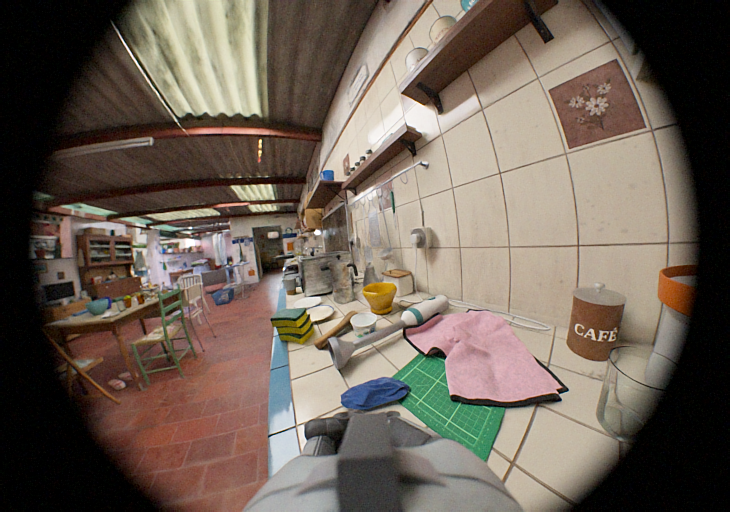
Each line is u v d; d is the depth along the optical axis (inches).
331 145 58.49
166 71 22.14
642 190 3.87
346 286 25.13
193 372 38.10
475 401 6.06
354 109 38.12
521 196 11.77
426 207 22.82
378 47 24.99
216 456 15.86
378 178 33.02
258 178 103.52
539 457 2.58
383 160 28.27
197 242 254.96
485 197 15.01
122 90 17.69
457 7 10.33
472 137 14.88
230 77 33.65
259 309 103.29
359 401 7.33
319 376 10.07
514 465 2.78
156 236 135.38
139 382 25.84
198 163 70.14
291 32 26.28
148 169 55.54
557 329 8.87
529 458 2.73
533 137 9.73
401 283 24.22
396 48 20.94
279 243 330.97
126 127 27.12
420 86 15.73
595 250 6.95
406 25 16.96
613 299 4.66
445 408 6.32
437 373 8.94
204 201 121.28
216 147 61.60
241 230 190.49
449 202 19.24
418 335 13.73
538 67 7.33
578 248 8.07
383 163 29.57
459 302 18.79
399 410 6.88
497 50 9.45
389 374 9.79
